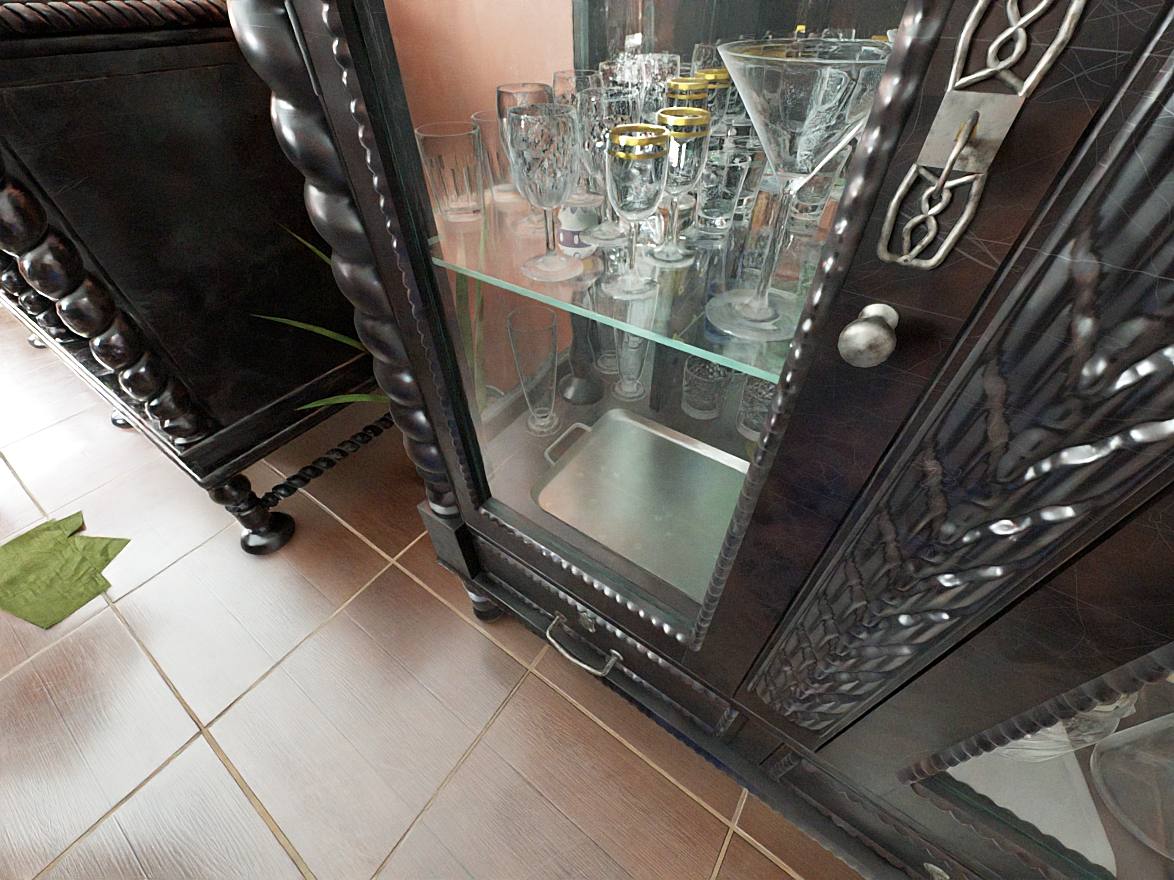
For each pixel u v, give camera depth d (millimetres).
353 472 1301
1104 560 217
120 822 762
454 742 836
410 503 1221
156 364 774
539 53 739
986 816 396
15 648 964
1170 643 221
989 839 400
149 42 625
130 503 1232
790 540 328
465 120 895
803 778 544
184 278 757
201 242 756
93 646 966
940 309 196
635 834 743
